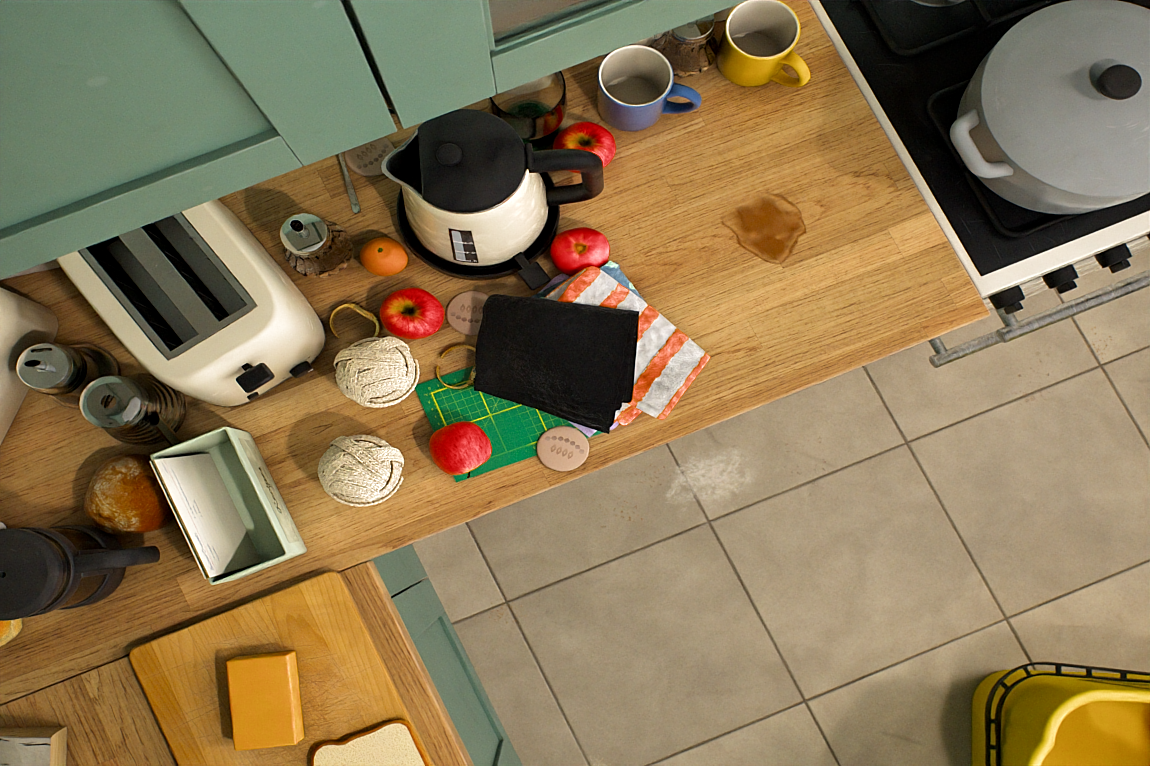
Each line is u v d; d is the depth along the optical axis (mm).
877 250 1393
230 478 1349
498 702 2199
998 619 2223
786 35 1379
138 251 1196
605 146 1353
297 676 1296
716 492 2256
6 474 1353
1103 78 1220
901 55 1425
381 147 1404
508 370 1345
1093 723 2180
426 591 1970
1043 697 1905
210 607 1332
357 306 1361
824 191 1403
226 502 1332
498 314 1328
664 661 2211
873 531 2246
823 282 1387
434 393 1365
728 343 1377
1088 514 2251
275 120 749
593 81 1422
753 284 1387
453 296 1384
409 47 720
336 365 1290
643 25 833
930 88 1431
